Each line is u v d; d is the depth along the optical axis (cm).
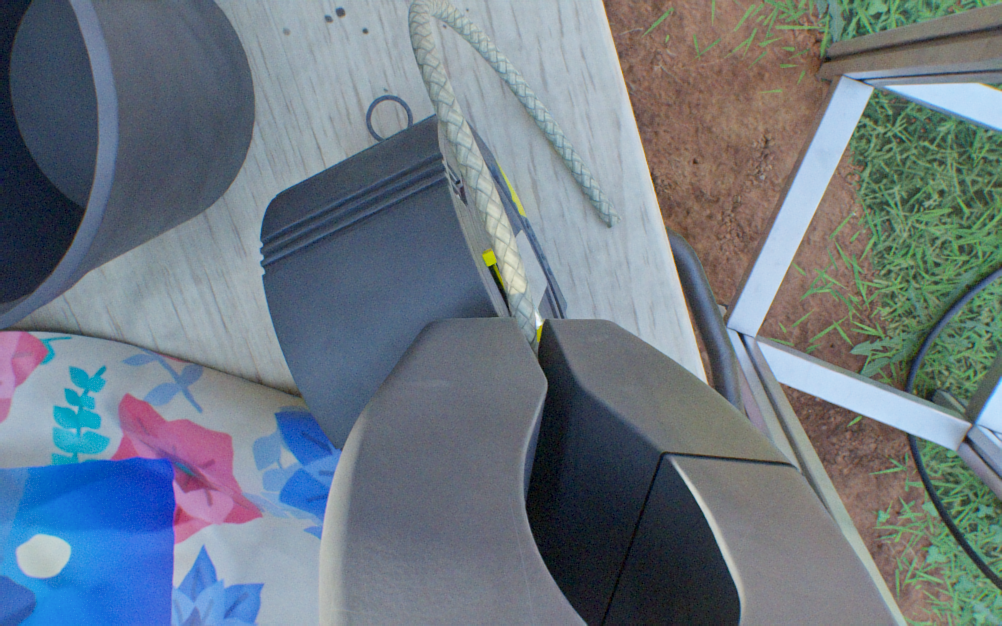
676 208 109.8
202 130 20.6
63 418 27.2
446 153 17.8
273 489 25.0
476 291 16.3
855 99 90.3
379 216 17.3
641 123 107.9
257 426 24.9
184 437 25.4
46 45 24.7
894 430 112.5
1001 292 106.2
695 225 110.0
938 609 117.6
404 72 23.6
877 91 102.9
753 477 11.1
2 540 24.5
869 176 105.3
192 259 26.0
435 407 12.0
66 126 25.2
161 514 26.9
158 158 18.5
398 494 10.3
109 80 15.7
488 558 9.5
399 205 17.2
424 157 17.4
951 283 106.9
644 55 105.8
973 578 115.8
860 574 9.9
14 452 26.9
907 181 104.8
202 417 25.3
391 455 10.9
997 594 115.5
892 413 97.8
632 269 23.9
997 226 104.4
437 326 14.5
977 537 114.3
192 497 27.6
